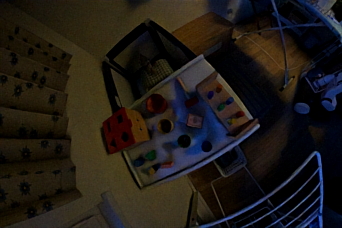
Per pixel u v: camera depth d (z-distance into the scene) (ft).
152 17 2.294
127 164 1.574
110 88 2.120
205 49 3.014
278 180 2.240
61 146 0.474
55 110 0.583
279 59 2.787
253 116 3.035
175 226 1.341
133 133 1.143
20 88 0.273
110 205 0.781
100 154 1.219
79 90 1.412
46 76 0.540
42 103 0.461
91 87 1.762
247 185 2.687
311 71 1.232
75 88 1.336
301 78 2.175
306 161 0.340
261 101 2.981
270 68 2.943
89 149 1.099
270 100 2.858
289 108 2.500
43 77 0.514
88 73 1.849
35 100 0.401
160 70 3.503
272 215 0.826
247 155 2.916
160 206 1.489
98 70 2.306
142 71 3.687
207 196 3.103
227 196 2.854
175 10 2.345
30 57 0.389
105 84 2.325
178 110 1.422
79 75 1.546
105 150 1.344
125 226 0.704
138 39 2.775
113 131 1.205
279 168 2.332
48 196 0.266
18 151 0.193
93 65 2.175
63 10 0.896
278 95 2.741
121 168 1.405
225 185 2.977
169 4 2.089
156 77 3.510
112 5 1.479
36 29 0.637
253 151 2.860
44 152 0.355
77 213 0.496
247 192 2.621
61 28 1.164
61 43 1.255
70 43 1.545
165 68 3.453
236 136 0.840
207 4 2.421
